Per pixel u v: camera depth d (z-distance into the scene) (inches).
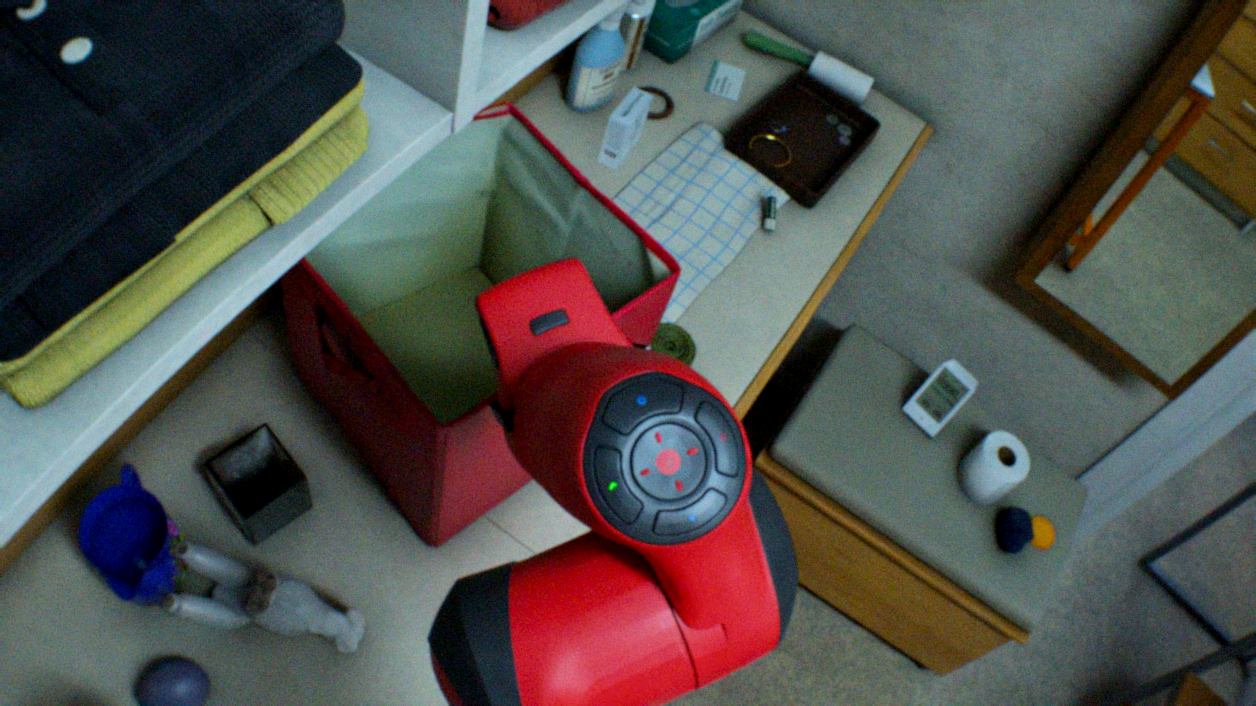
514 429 19.45
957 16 54.21
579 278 20.74
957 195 63.41
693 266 48.95
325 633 33.23
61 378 15.77
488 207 42.34
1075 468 73.11
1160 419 63.71
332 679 34.32
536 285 20.54
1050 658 79.45
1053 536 64.97
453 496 34.28
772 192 52.94
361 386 32.02
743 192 52.62
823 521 68.39
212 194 16.64
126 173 14.91
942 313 71.38
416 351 41.28
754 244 50.80
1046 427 72.29
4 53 14.86
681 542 15.10
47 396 15.63
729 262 49.61
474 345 42.76
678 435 15.18
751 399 45.39
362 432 37.27
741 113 56.47
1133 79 49.46
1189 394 60.59
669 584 16.22
